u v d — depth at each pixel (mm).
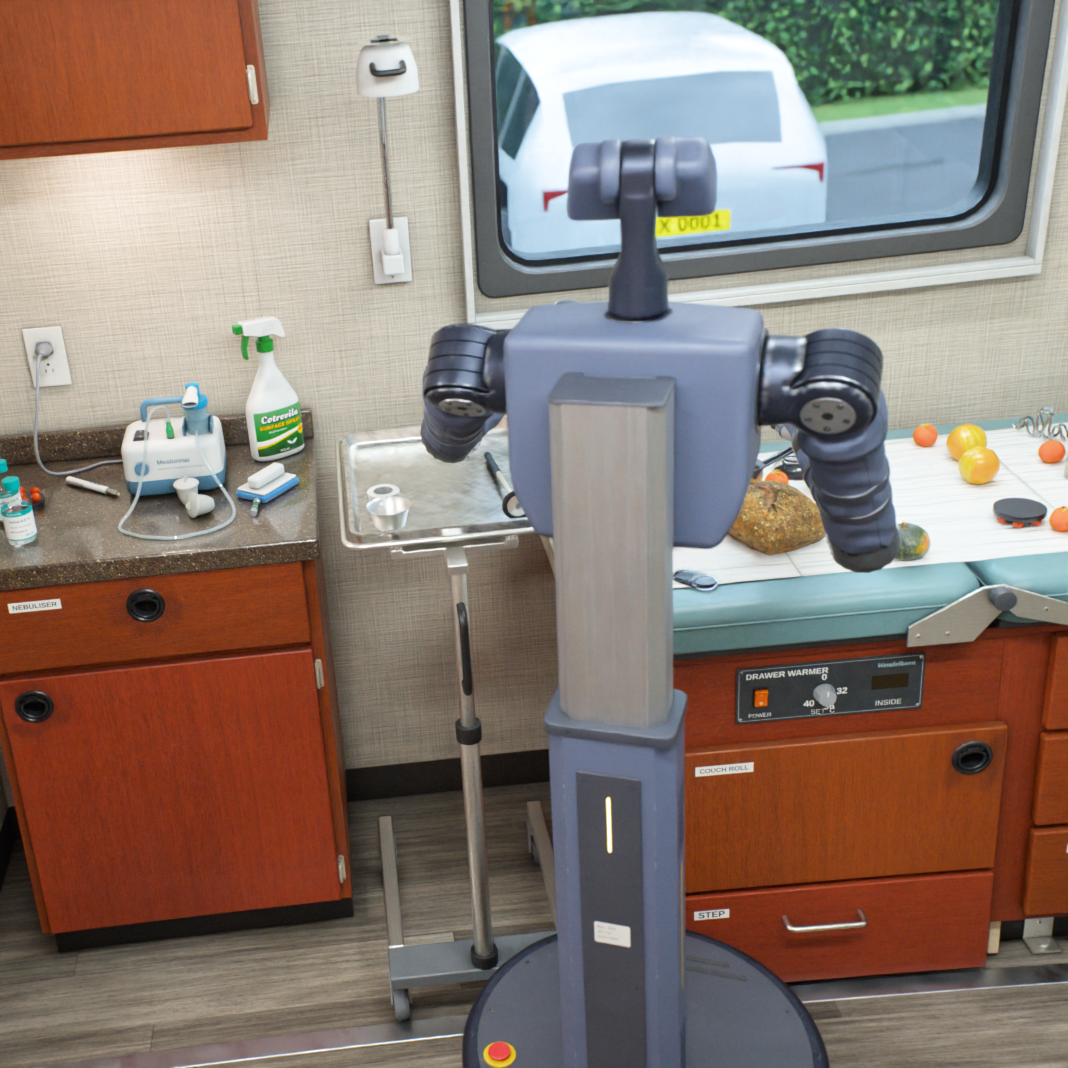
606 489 1670
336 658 3087
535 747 3218
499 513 2367
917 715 2444
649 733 1784
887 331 2855
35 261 2685
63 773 2618
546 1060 2204
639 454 1638
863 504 1877
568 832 1884
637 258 1717
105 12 2213
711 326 1713
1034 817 2531
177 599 2484
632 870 1875
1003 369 2906
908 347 2873
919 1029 2563
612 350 1707
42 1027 2716
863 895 2573
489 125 2625
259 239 2693
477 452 2602
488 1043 2241
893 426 2943
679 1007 1988
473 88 2596
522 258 2773
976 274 2773
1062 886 2588
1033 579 2312
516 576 3032
